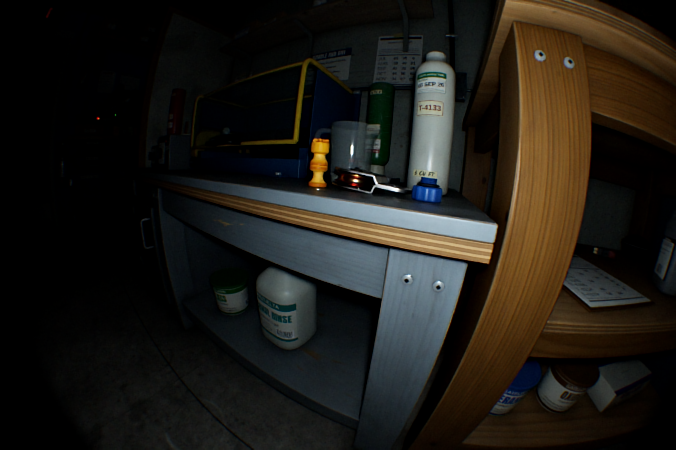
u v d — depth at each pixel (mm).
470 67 656
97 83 999
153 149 751
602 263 344
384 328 246
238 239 349
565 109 138
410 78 751
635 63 84
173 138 525
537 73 143
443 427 231
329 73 518
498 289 188
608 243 508
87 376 192
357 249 258
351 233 213
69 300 372
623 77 100
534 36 134
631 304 155
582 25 95
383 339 248
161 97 778
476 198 646
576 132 137
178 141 545
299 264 298
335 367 475
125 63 1231
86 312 394
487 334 196
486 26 591
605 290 212
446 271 208
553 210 158
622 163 419
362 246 255
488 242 163
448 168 360
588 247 488
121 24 869
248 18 1047
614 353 132
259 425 349
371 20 744
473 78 661
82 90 854
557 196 155
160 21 1388
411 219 186
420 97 345
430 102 333
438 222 177
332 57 861
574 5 86
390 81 783
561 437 169
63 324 259
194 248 678
